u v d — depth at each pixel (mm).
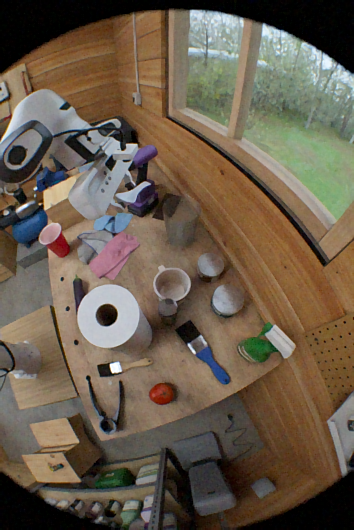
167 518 330
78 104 925
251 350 433
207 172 544
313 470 341
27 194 1356
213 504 351
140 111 797
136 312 342
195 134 522
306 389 410
